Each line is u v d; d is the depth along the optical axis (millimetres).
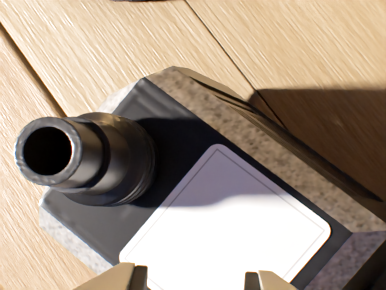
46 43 306
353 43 281
